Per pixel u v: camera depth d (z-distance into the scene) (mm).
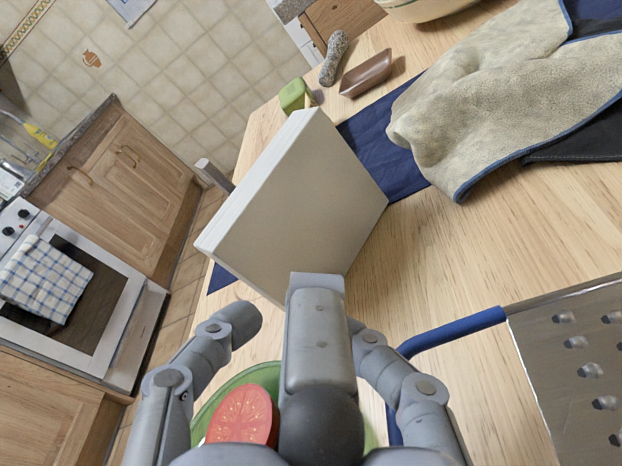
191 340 159
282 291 309
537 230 268
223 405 297
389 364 155
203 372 147
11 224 1635
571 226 255
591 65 286
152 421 119
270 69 2401
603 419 140
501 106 324
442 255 304
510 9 420
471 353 243
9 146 2409
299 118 317
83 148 2170
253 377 346
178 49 2318
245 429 271
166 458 108
